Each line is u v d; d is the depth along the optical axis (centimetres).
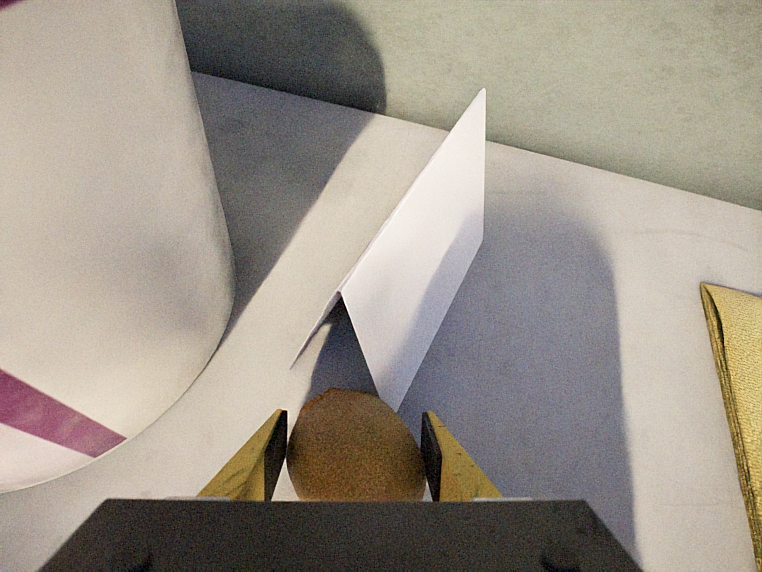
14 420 11.7
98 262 10.7
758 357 21.9
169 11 11.3
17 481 14.8
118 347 13.1
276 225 24.9
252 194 26.2
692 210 29.7
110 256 11.0
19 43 6.9
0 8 6.4
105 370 13.2
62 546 6.4
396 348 17.1
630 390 21.0
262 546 6.7
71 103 8.2
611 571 6.4
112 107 9.3
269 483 13.2
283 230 24.7
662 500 18.1
